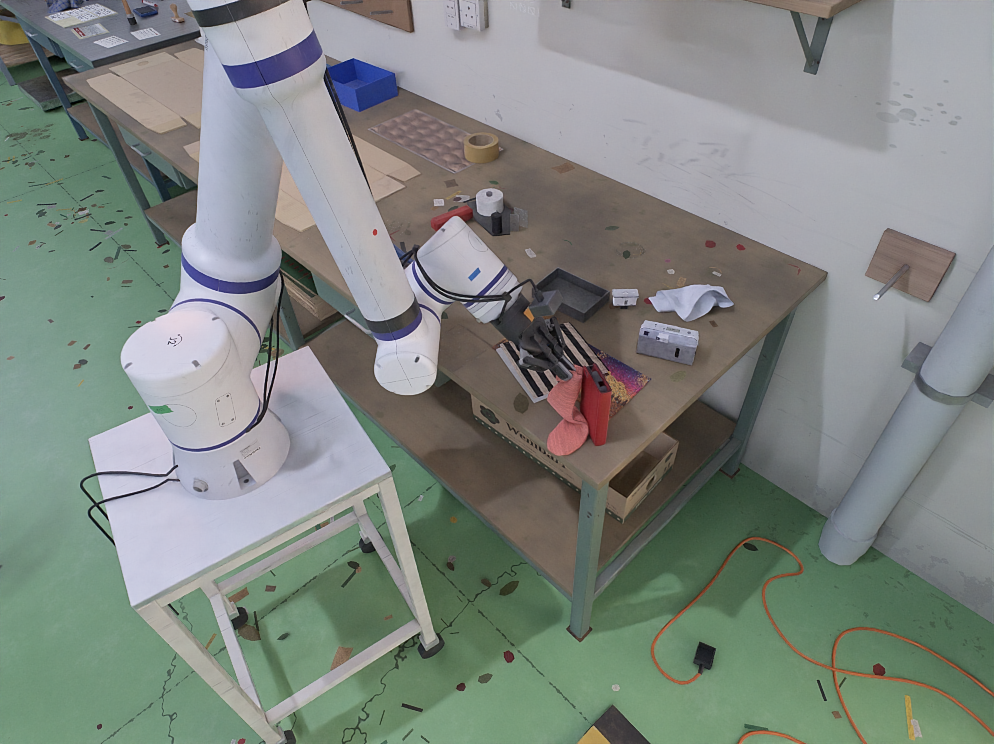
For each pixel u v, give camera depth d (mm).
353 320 1634
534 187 1882
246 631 1801
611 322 1456
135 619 1839
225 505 1118
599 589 1665
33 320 2800
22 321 2798
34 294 2931
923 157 1284
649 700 1641
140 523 1099
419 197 1866
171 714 1658
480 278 1076
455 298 1058
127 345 992
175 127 2243
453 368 1371
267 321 1175
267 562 1723
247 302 1106
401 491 2112
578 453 1203
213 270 1045
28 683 1725
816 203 1494
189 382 963
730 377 1978
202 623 1824
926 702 1615
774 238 1620
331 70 2395
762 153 1526
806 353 1729
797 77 1380
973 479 1567
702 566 1891
